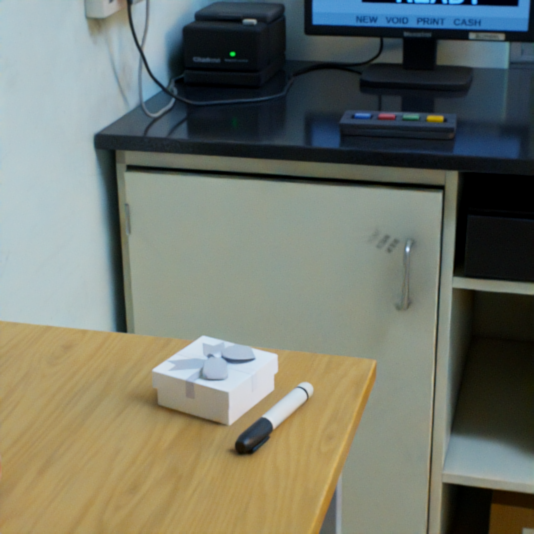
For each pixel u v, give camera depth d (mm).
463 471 1828
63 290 1669
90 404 1112
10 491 971
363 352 1760
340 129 1694
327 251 1712
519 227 1632
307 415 1085
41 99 1545
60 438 1052
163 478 986
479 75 2056
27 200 1530
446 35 1974
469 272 1678
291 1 2172
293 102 1888
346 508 1876
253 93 1953
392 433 1800
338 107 1852
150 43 1930
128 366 1186
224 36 1957
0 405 1112
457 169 1596
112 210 1828
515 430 1945
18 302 1530
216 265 1770
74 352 1219
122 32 1805
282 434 1053
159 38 1971
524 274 1657
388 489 1841
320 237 1707
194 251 1771
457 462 1853
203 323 1815
